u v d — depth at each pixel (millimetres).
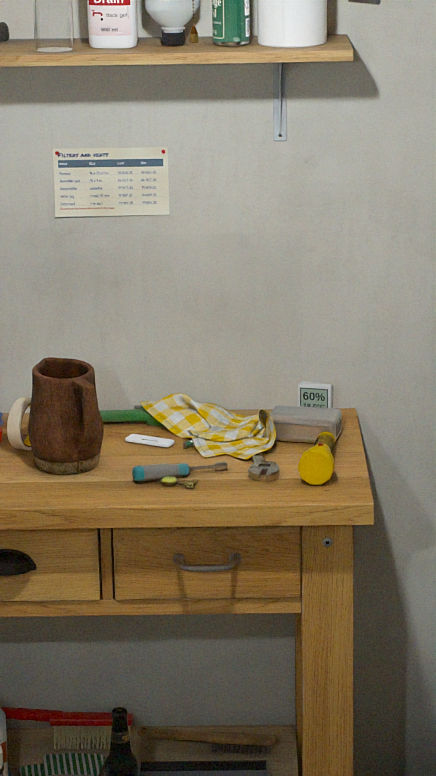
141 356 3680
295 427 3498
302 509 3224
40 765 3741
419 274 3627
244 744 3768
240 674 3879
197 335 3666
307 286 3636
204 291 3640
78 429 3341
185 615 3841
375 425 3717
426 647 3857
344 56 3306
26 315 3658
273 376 3690
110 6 3344
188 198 3587
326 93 3526
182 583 3319
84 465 3375
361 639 3853
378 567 3806
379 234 3604
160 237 3610
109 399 3707
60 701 3900
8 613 3345
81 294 3644
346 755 3417
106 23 3353
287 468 3387
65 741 3845
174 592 3324
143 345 3673
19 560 3293
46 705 3903
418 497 3761
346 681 3374
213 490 3292
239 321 3657
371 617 3839
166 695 3894
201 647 3862
